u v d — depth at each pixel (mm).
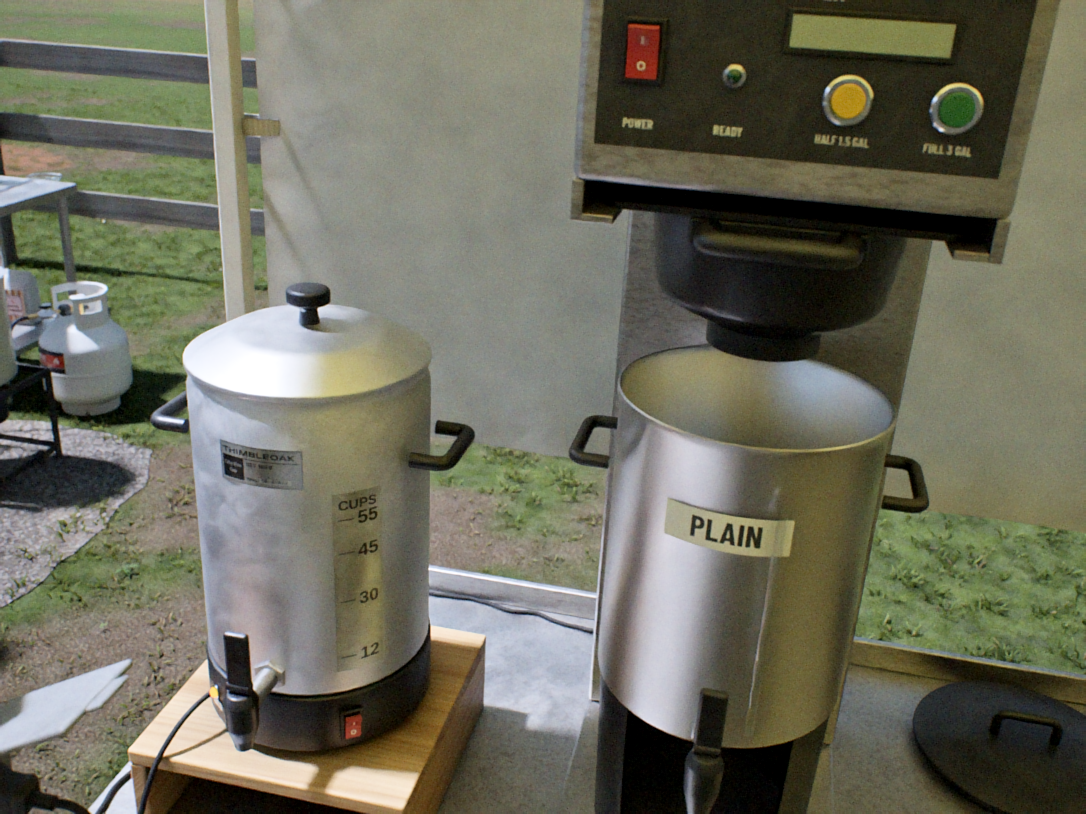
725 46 698
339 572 1008
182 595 2888
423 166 1413
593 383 1477
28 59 5237
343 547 999
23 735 655
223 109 1398
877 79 685
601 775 1102
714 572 903
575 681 1401
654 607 949
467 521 3345
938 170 698
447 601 1558
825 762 1239
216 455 976
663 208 779
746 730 961
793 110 704
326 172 1445
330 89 1401
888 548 3323
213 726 1126
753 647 926
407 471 1023
